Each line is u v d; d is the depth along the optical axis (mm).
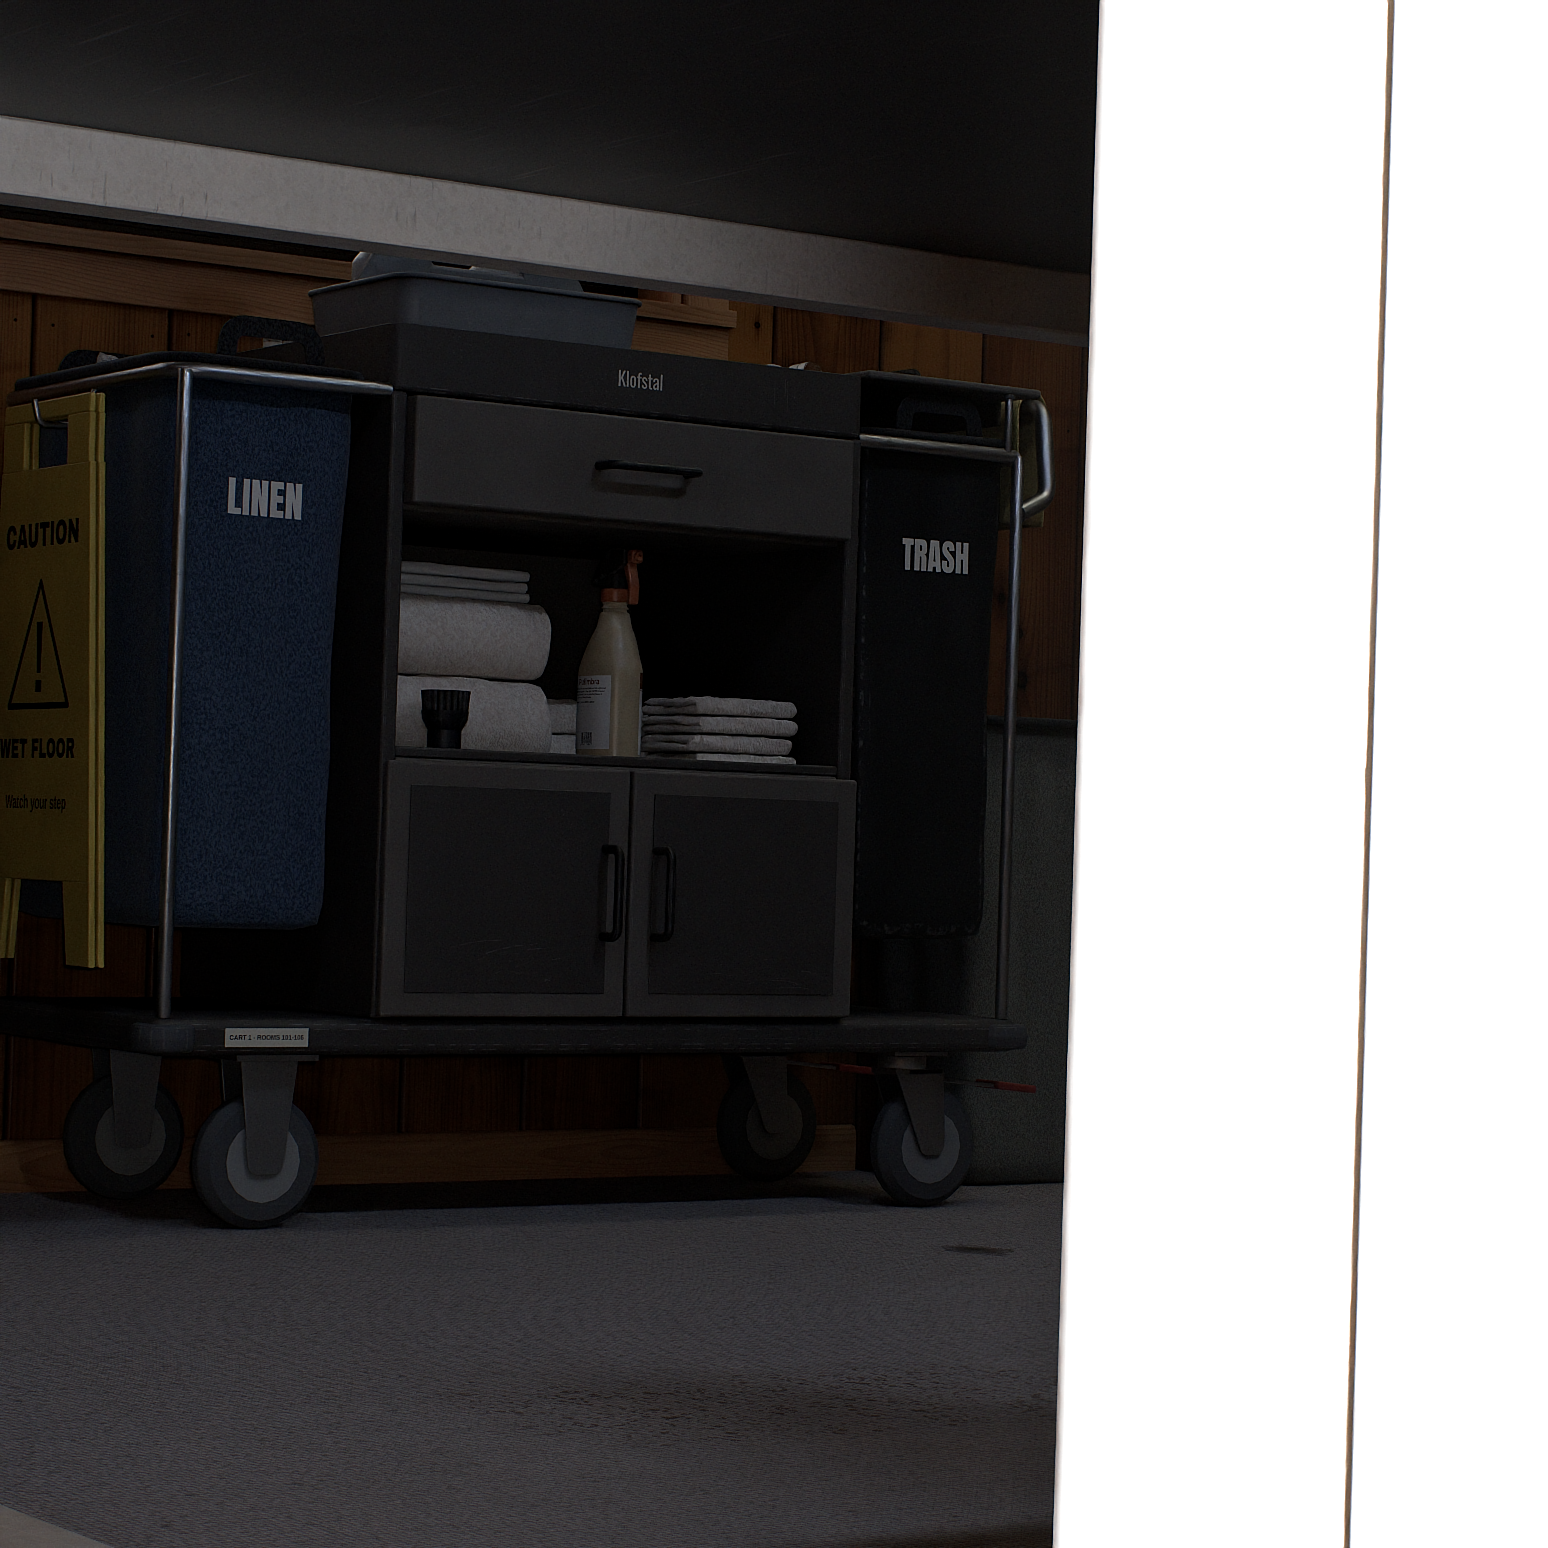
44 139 1799
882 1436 2879
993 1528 2502
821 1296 3764
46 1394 2956
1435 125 172
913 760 4698
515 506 4316
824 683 4618
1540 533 165
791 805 4527
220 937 4546
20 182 1792
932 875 4718
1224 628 183
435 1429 2844
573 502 4359
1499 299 168
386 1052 4242
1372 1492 172
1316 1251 180
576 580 4935
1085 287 2166
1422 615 171
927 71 1620
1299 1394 180
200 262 4681
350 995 4274
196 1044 4108
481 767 4292
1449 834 169
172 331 4684
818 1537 2450
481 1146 4913
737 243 2028
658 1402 3017
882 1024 4622
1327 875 180
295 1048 4176
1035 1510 2576
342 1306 3563
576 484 4361
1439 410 171
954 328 2150
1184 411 185
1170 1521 183
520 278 4502
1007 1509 2577
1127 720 188
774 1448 2806
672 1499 2574
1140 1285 186
